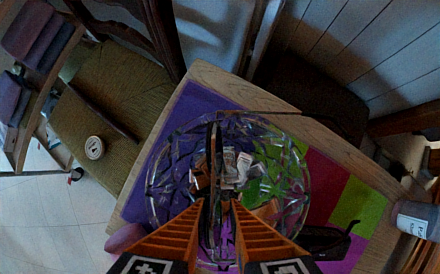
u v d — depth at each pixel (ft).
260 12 1.704
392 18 1.006
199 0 1.470
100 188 3.130
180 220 0.371
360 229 1.028
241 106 1.164
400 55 1.283
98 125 1.690
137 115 1.664
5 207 3.202
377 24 1.214
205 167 0.907
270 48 2.873
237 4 1.353
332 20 1.611
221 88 1.186
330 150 1.112
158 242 0.282
